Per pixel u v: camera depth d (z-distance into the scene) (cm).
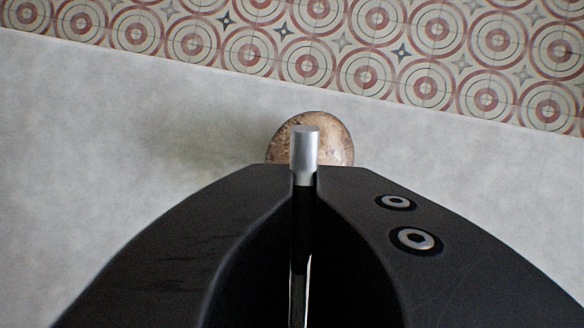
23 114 18.9
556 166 17.6
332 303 6.9
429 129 17.9
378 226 5.5
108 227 18.6
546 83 103.3
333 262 6.5
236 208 6.0
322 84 106.3
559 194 17.5
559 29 103.5
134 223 18.5
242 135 18.3
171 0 109.0
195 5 108.6
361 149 18.0
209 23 108.3
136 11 109.4
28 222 18.8
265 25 107.5
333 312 6.9
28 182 18.8
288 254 7.5
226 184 7.3
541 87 103.4
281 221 6.6
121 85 18.7
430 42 105.1
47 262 18.7
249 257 5.5
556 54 103.4
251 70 107.4
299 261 9.7
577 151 17.6
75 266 18.6
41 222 18.7
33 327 18.6
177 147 18.5
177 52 108.5
